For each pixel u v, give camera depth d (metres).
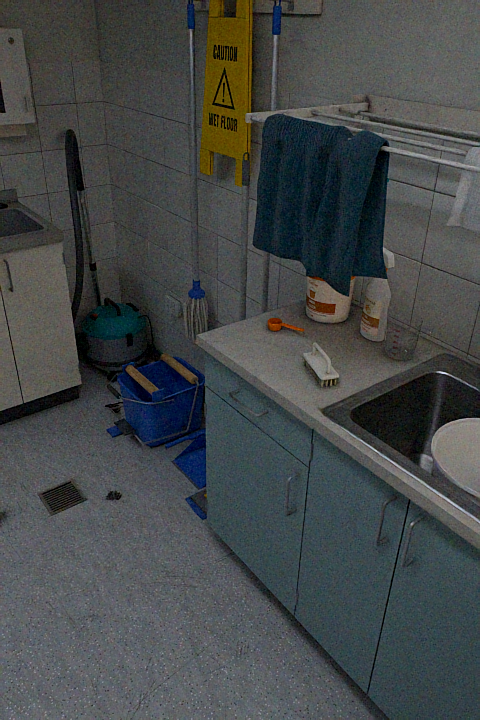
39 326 2.661
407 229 1.701
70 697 1.722
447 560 1.223
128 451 2.680
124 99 2.783
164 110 2.536
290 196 1.387
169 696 1.731
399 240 1.735
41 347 2.711
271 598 2.026
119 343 3.036
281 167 1.369
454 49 1.434
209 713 1.692
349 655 1.637
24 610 1.966
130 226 3.122
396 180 1.682
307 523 1.612
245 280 2.013
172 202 2.706
